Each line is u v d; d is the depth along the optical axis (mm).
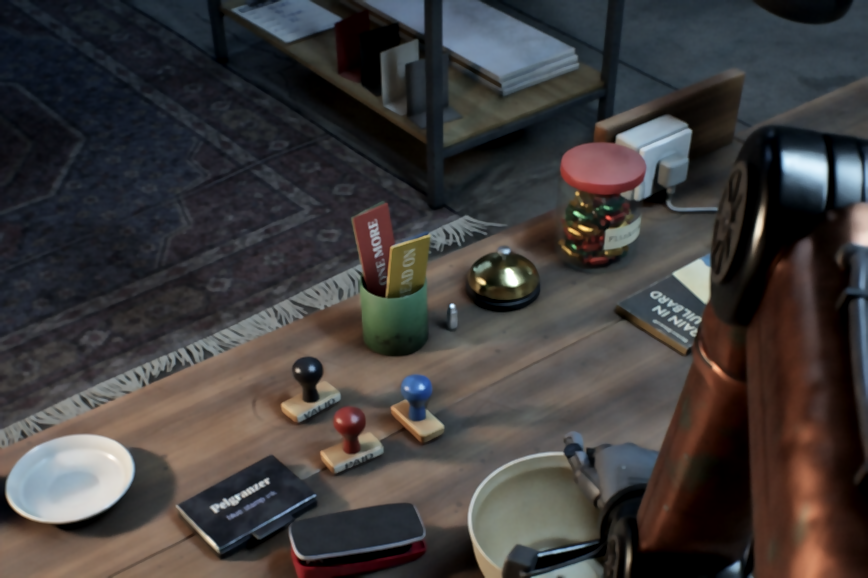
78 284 2940
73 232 3110
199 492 1222
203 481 1234
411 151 3399
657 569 714
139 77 3751
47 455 1245
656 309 1418
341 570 1123
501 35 3409
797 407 426
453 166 3335
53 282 2947
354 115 3559
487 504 1105
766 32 3937
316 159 3366
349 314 1439
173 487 1228
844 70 3730
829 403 416
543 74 3300
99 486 1223
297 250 3036
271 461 1229
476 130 3110
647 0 4135
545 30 3970
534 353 1380
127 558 1158
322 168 3330
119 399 1330
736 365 581
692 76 3714
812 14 1345
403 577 1136
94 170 3338
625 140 1542
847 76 3700
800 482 404
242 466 1249
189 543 1171
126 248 3053
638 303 1427
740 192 516
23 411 2596
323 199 3211
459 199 3209
